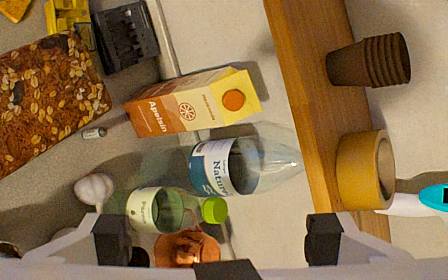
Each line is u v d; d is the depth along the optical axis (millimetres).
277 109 749
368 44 494
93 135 660
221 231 890
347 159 519
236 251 910
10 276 96
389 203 540
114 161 729
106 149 718
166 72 824
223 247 903
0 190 552
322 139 502
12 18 576
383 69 487
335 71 524
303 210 790
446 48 569
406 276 97
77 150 669
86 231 138
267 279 99
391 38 483
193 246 741
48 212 614
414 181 662
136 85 785
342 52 519
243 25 727
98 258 140
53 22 621
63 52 525
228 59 764
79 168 669
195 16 768
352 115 594
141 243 760
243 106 667
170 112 707
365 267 103
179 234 766
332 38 562
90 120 547
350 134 546
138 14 762
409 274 98
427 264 101
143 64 803
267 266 881
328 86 532
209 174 682
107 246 139
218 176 673
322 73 521
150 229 620
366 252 128
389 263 104
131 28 753
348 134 548
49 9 622
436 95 600
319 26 530
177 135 863
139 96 747
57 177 634
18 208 573
